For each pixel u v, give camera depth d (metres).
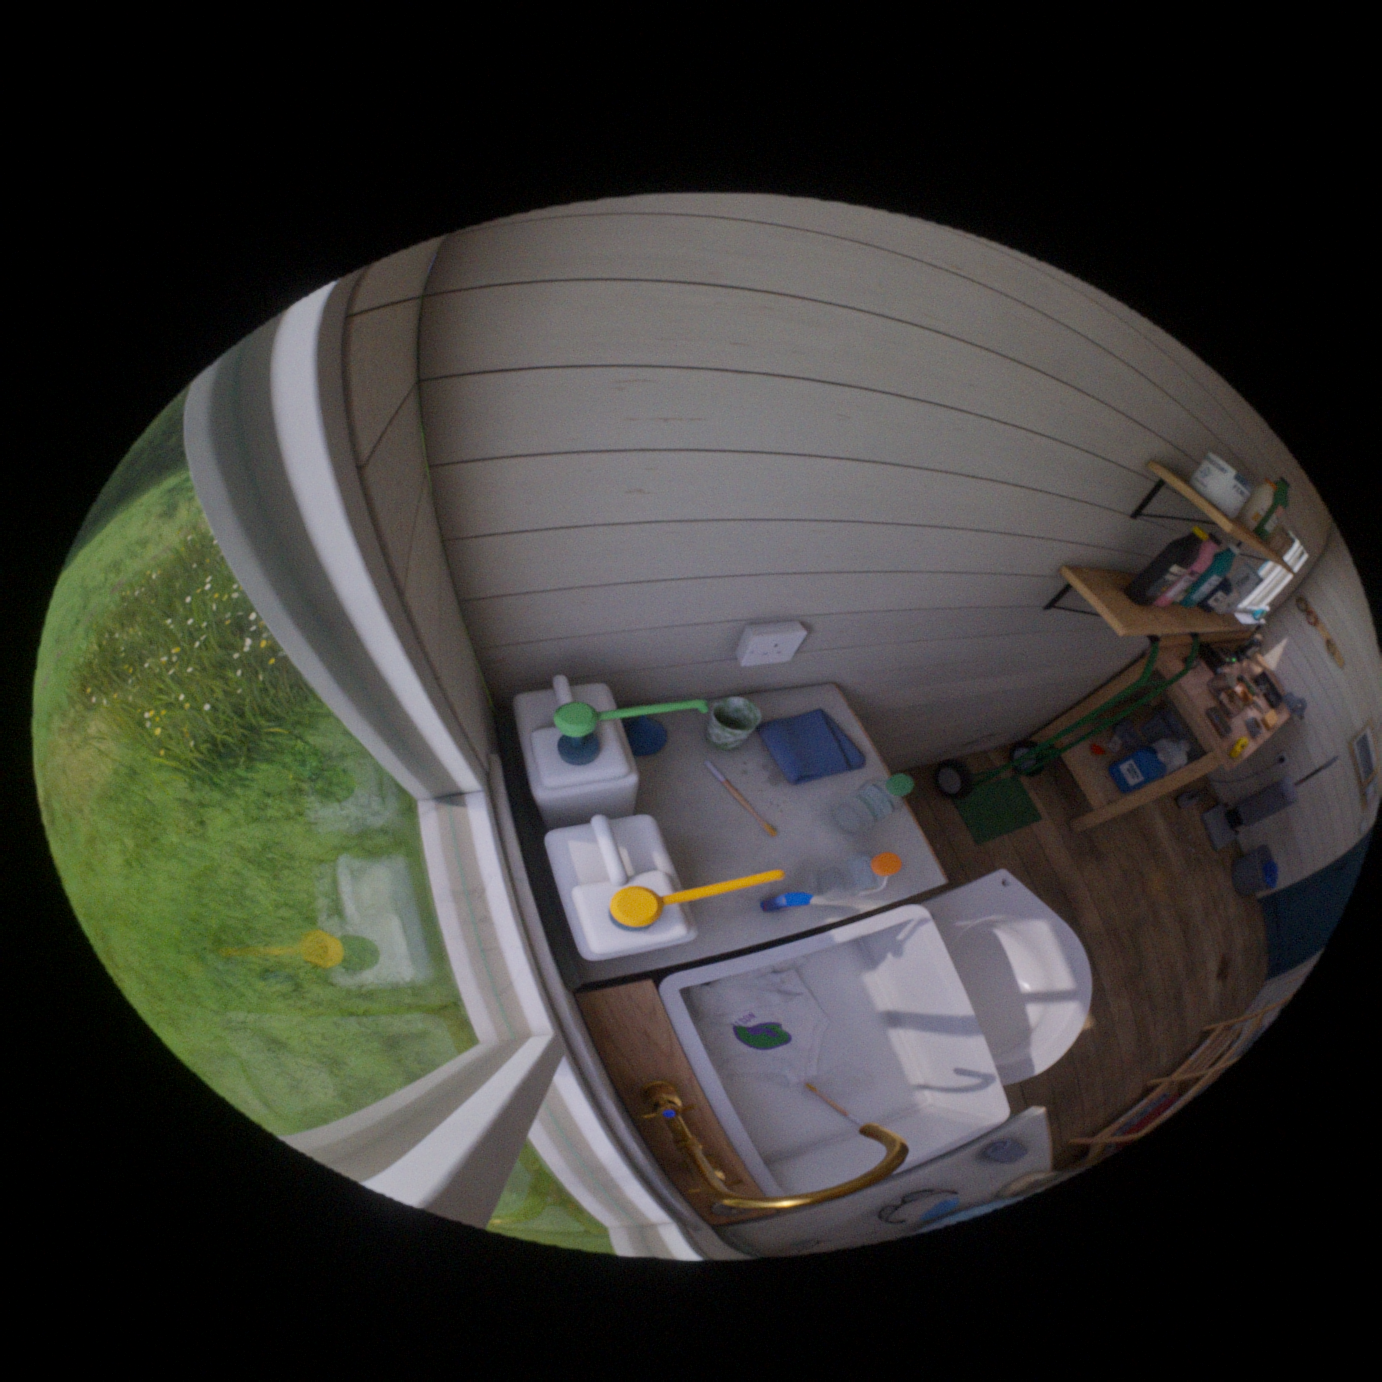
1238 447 0.461
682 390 0.375
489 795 0.534
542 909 0.628
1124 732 2.056
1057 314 0.266
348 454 0.169
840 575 0.713
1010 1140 0.460
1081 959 1.057
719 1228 0.350
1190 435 0.462
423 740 0.380
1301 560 1.142
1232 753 1.192
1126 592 0.809
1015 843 1.897
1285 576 1.310
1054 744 2.041
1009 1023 1.082
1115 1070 1.250
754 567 0.652
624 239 0.185
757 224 0.176
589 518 0.503
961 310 0.291
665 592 0.656
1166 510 0.686
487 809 0.493
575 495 0.467
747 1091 0.735
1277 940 1.568
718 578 0.656
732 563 0.634
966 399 0.426
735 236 0.196
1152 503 0.660
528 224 0.128
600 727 0.619
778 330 0.321
